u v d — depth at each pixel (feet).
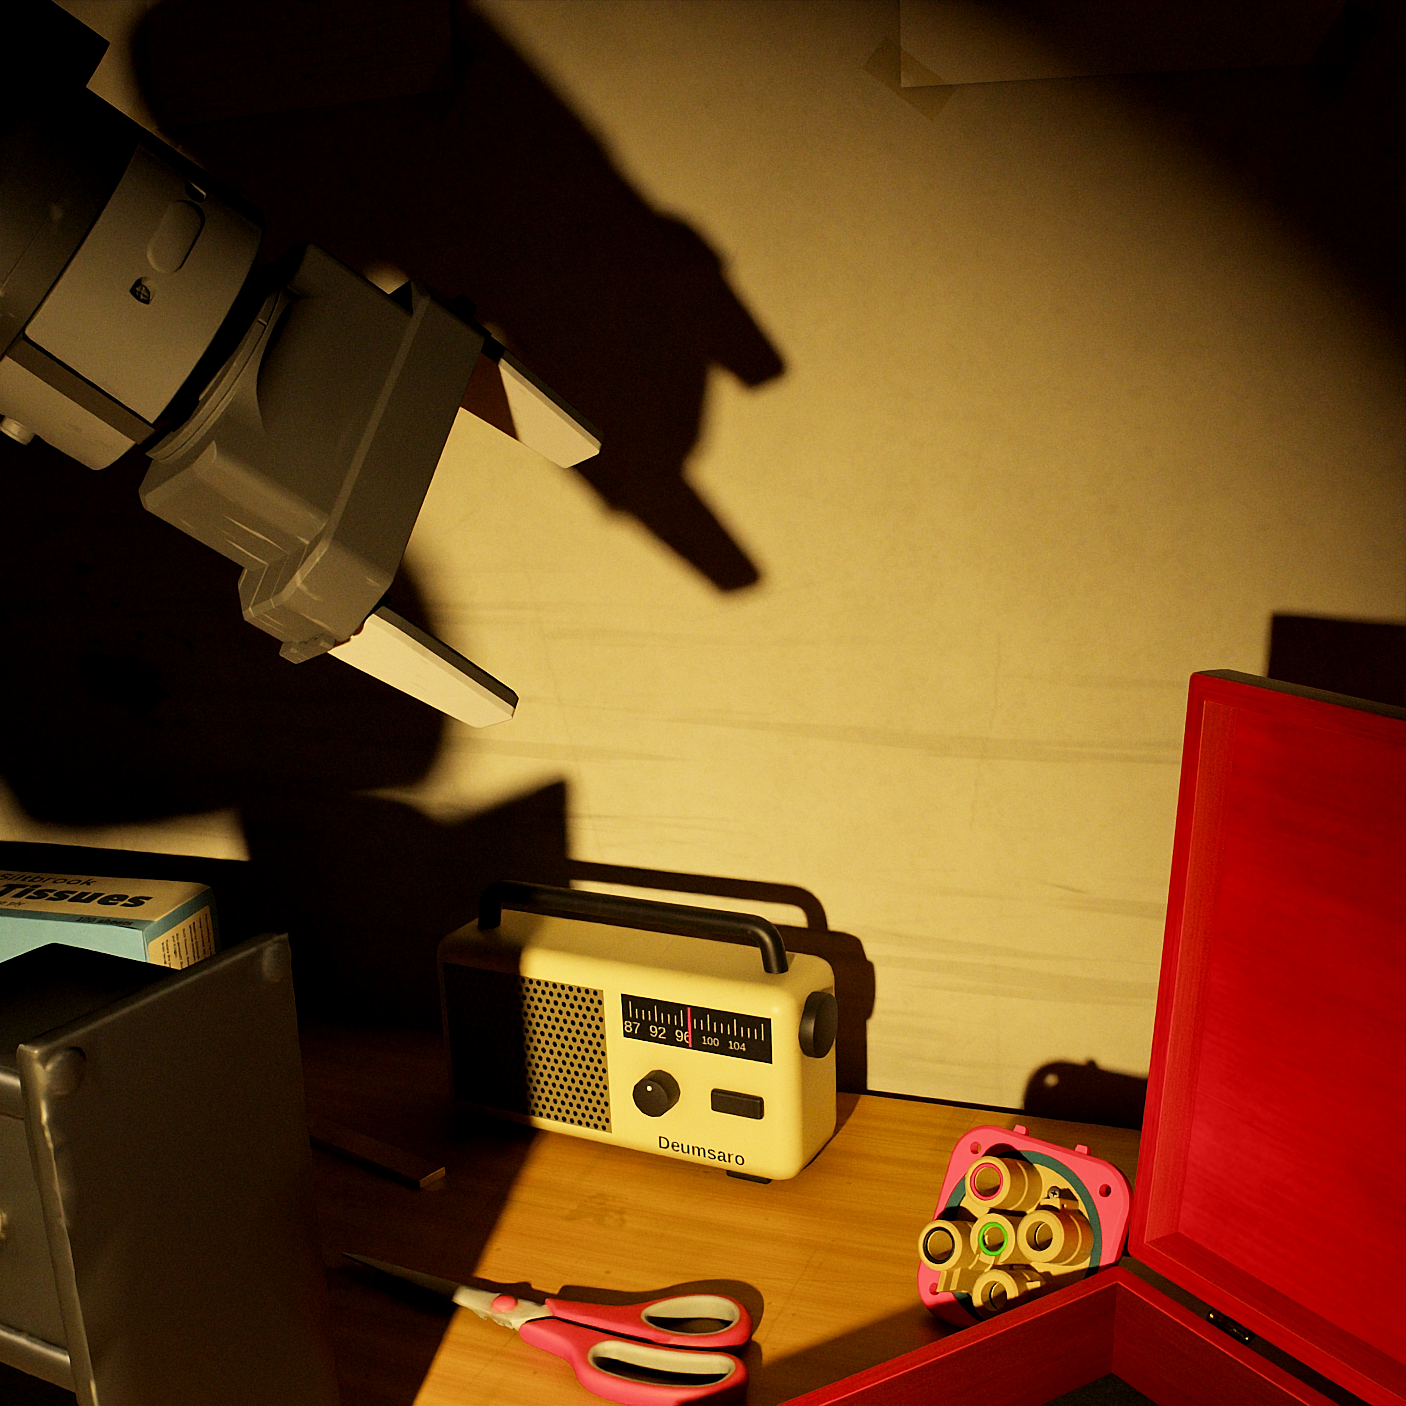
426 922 3.300
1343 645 2.524
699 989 2.597
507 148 2.850
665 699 2.985
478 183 2.886
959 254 2.606
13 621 3.538
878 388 2.707
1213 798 1.965
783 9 2.614
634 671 2.995
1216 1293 1.953
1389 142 2.328
